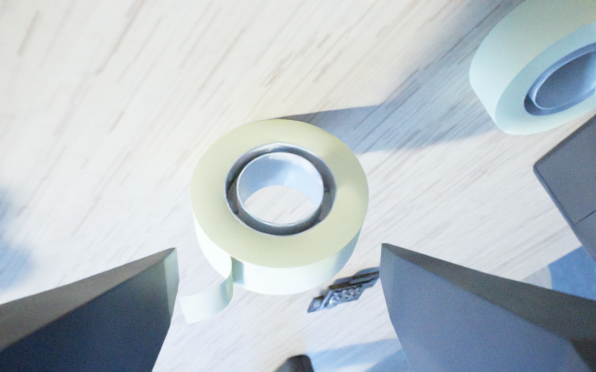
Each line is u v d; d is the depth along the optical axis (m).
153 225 0.216
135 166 0.183
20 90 0.144
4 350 0.068
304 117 0.188
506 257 0.390
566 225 0.371
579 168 0.251
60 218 0.194
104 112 0.159
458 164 0.252
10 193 0.175
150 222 0.213
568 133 0.260
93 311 0.091
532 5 0.172
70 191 0.183
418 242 0.316
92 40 0.138
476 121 0.226
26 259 0.208
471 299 0.092
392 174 0.241
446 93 0.203
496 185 0.284
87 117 0.158
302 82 0.174
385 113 0.201
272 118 0.184
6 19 0.127
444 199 0.279
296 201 0.234
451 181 0.264
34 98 0.147
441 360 0.106
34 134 0.158
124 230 0.212
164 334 0.127
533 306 0.083
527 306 0.083
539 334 0.074
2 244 0.196
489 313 0.086
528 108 0.198
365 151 0.218
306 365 0.428
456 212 0.297
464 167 0.256
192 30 0.144
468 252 0.357
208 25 0.144
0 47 0.132
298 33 0.156
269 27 0.151
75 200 0.188
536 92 0.184
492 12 0.174
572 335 0.070
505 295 0.089
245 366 0.414
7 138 0.156
